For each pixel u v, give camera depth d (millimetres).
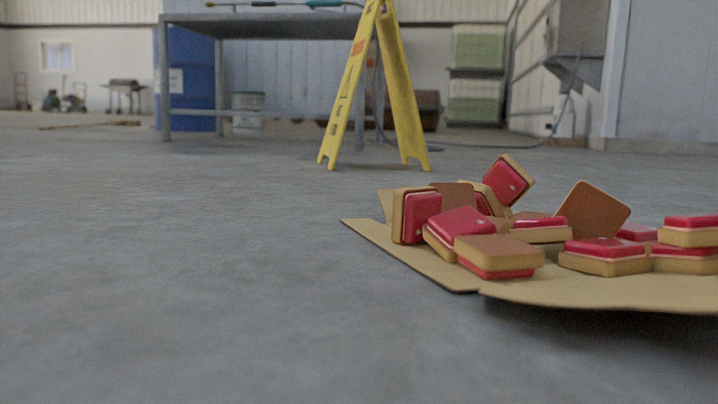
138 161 1741
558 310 487
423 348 396
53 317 429
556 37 3731
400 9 13108
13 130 3602
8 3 15373
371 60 12304
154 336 401
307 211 943
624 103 3469
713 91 3348
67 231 728
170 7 4805
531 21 7322
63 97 14346
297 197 1099
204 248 664
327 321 442
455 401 323
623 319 469
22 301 462
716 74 3328
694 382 356
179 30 4151
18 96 15855
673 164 2490
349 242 722
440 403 320
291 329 423
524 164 2169
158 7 14413
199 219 841
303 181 1365
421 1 12972
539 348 403
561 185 1476
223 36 3382
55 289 495
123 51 14877
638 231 692
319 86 4632
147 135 3510
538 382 350
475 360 379
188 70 4222
